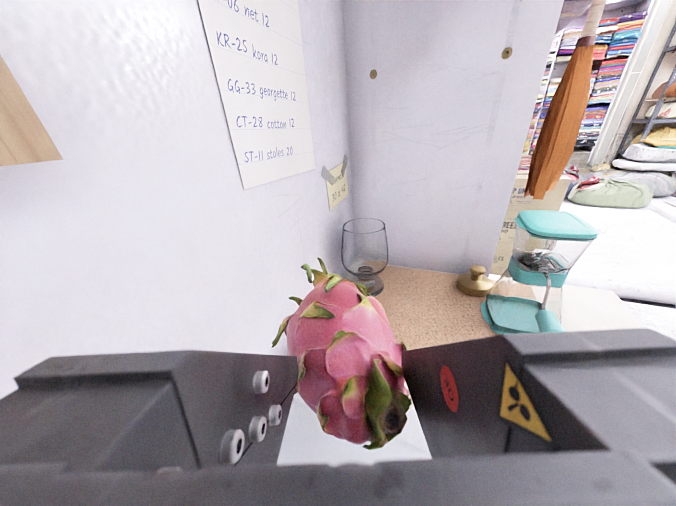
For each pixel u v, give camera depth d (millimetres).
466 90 368
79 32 129
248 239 261
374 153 464
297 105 305
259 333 299
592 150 3080
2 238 115
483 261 482
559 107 340
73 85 129
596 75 2758
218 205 221
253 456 65
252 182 253
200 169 200
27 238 122
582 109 327
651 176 2642
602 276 1574
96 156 141
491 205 429
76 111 131
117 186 152
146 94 159
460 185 433
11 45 110
